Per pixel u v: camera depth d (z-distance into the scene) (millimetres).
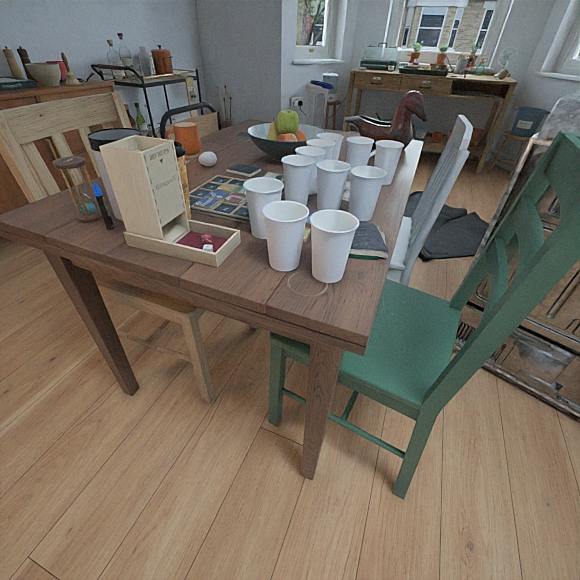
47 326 1424
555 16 2776
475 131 3128
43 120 844
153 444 1034
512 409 1174
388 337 835
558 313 1028
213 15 3141
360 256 616
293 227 515
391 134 1171
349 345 484
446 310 926
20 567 790
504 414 1157
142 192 542
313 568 806
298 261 582
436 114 3559
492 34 3123
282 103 3377
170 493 926
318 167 711
